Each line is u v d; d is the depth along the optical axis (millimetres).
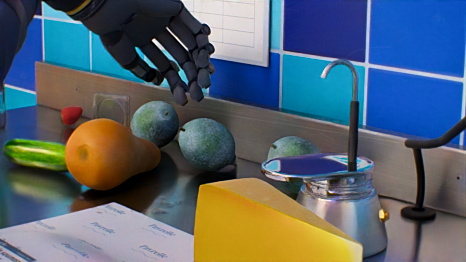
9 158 930
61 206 813
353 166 705
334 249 499
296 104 940
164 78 1078
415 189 827
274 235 540
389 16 843
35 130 1096
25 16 716
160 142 994
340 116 902
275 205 548
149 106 989
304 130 911
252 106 958
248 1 957
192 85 946
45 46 1243
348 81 888
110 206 811
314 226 512
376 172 856
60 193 851
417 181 797
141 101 1083
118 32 899
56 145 906
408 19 828
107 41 899
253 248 558
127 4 866
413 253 709
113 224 764
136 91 1086
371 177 708
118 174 839
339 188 695
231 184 592
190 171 931
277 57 948
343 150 880
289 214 532
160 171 929
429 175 814
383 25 849
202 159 905
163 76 970
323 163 713
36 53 1261
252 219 556
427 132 832
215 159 907
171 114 987
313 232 512
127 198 840
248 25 963
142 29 923
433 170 810
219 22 992
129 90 1095
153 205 821
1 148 1010
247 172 930
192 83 949
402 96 846
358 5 865
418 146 693
